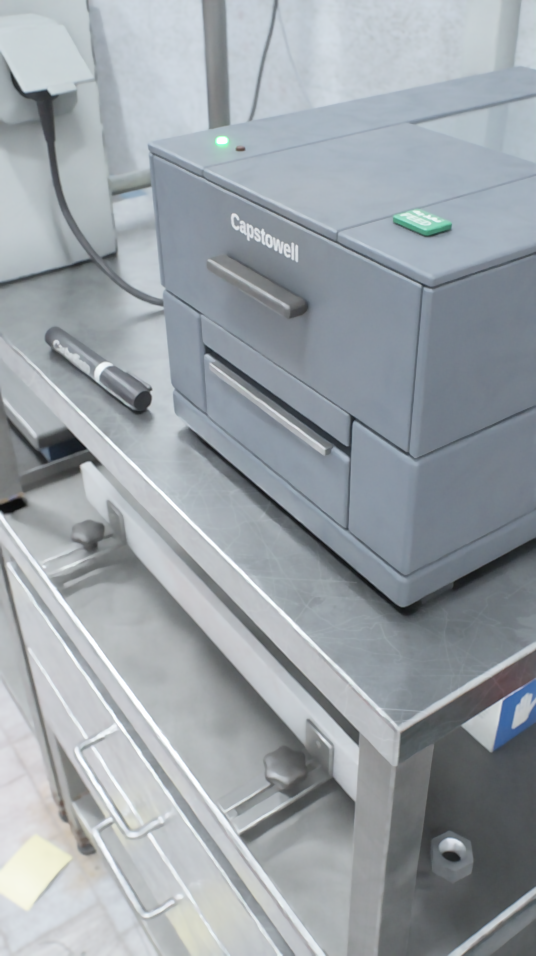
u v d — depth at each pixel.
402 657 0.477
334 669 0.474
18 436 1.395
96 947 1.423
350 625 0.497
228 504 0.587
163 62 1.970
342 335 0.450
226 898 0.813
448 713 0.460
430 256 0.399
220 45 1.413
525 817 0.748
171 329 0.614
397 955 0.626
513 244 0.408
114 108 2.239
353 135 0.552
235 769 0.816
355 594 0.517
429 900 0.693
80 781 1.442
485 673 0.467
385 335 0.422
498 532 0.514
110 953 1.415
